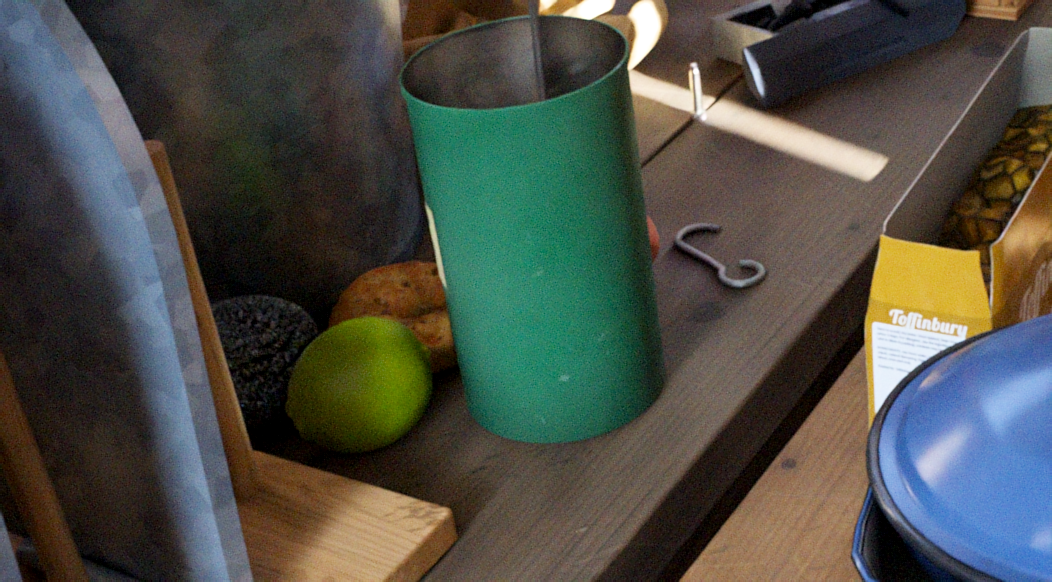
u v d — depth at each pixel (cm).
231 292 86.4
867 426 71.4
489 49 76.7
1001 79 74.1
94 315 62.2
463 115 68.7
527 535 73.3
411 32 107.0
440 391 83.5
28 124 58.8
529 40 76.7
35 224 61.5
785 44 103.6
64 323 63.6
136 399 63.4
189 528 65.7
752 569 64.9
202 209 82.9
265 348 79.6
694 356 83.0
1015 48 74.7
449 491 76.7
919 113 101.6
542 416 77.4
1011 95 77.0
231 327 80.9
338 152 85.5
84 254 60.7
